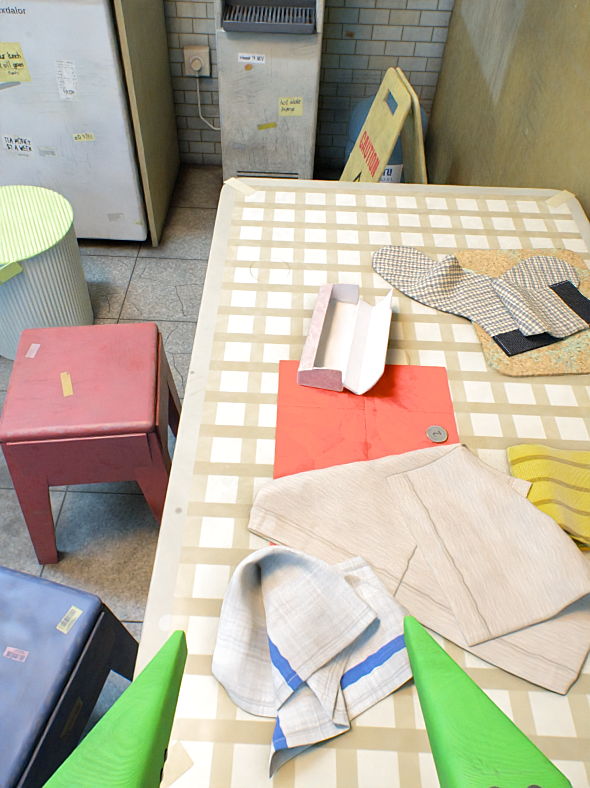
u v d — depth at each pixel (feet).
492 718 0.584
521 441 2.382
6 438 3.588
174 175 7.819
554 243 3.210
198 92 7.319
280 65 6.191
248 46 6.071
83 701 2.969
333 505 2.122
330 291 2.777
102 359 3.961
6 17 5.234
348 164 6.232
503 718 0.584
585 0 3.609
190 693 1.778
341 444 2.352
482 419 2.448
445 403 2.493
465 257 3.098
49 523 4.207
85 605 2.931
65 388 3.797
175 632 0.758
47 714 2.652
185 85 7.450
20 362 3.930
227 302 2.867
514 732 0.567
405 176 6.427
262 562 1.982
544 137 4.104
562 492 2.175
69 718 2.847
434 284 2.891
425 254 3.130
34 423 3.620
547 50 4.123
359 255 3.115
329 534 2.078
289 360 2.631
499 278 2.954
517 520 2.070
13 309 5.313
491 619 1.901
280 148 6.836
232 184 3.514
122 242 7.072
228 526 2.123
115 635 3.201
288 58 6.139
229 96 6.437
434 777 1.657
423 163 5.507
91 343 4.051
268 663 1.813
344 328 2.756
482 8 5.639
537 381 2.584
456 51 6.497
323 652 1.793
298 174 7.057
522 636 1.886
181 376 5.764
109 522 4.774
